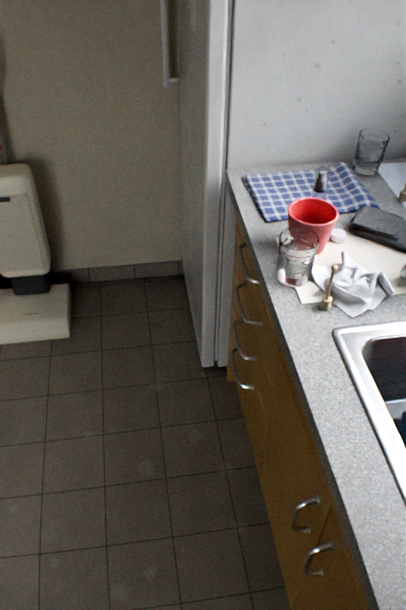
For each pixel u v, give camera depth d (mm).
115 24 1834
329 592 1054
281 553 1455
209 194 1612
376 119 1532
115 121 2064
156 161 2199
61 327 2269
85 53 1883
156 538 1689
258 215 1367
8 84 1910
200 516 1744
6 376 2141
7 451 1900
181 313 2413
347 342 1054
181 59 1846
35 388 2101
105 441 1937
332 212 1224
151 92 2011
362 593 874
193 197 1877
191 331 2334
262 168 1536
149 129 2105
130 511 1752
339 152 1586
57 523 1716
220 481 1833
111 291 2510
